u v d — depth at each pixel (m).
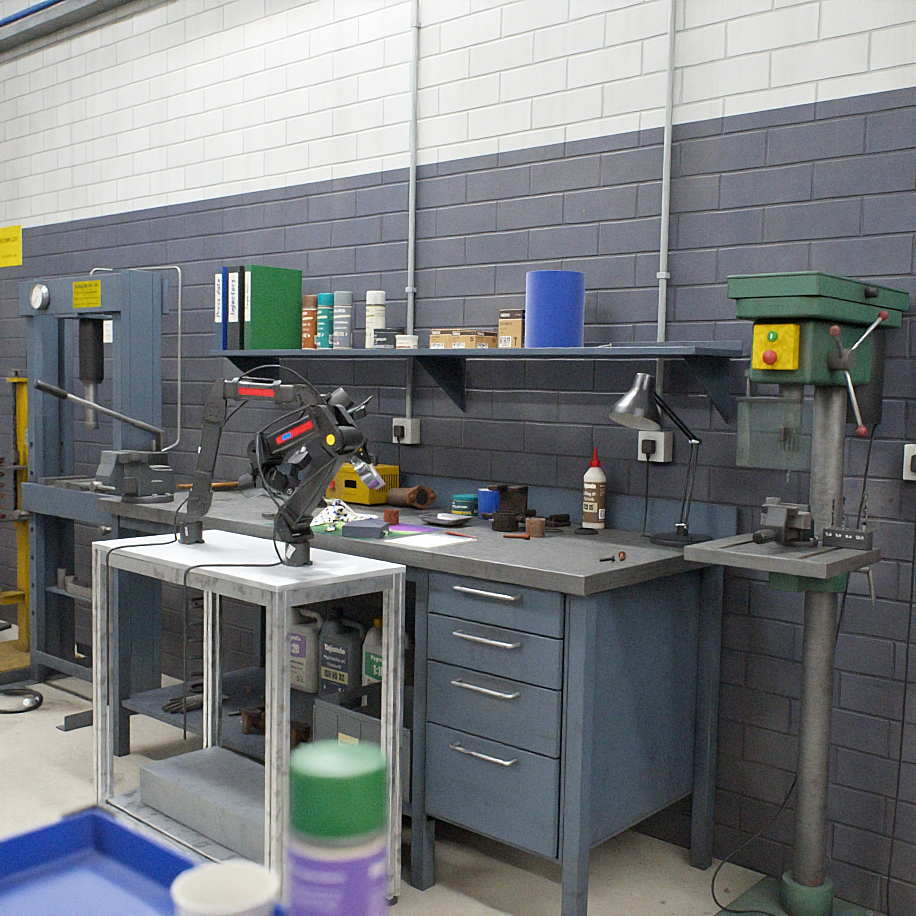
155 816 2.865
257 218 4.208
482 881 2.853
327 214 3.945
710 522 2.952
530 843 2.527
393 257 3.736
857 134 2.673
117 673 3.704
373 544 2.792
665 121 2.996
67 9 4.861
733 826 2.981
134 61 4.708
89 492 4.216
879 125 2.637
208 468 2.922
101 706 2.942
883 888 2.716
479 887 2.818
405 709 3.271
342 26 3.850
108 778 2.974
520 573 2.479
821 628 2.531
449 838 3.118
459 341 3.266
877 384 2.566
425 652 2.743
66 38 5.065
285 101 4.069
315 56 3.949
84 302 4.162
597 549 2.753
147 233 4.703
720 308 2.937
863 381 2.491
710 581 2.888
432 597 2.697
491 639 2.577
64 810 3.262
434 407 3.642
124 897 0.947
